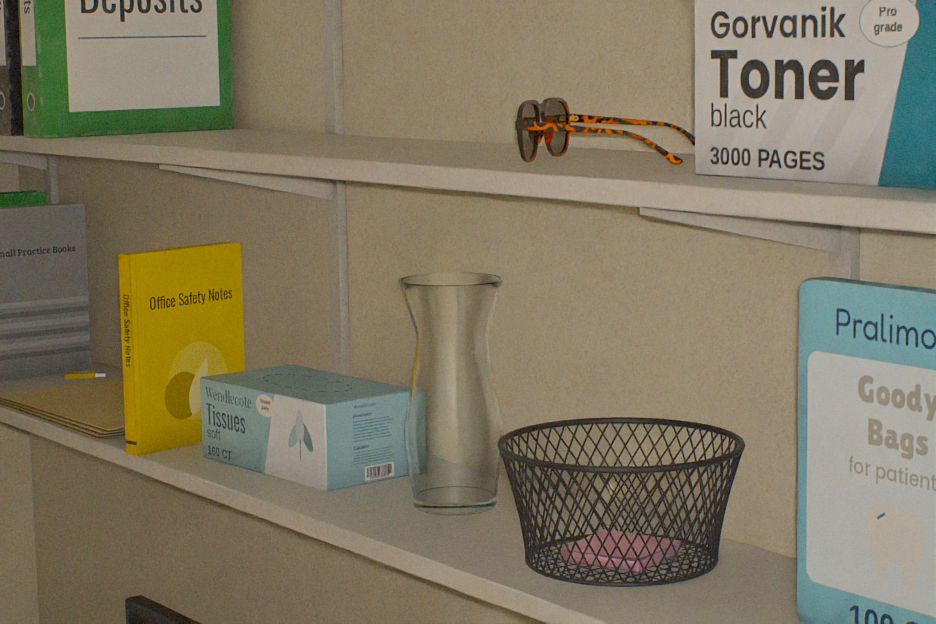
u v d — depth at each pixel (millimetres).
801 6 1378
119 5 2264
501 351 2017
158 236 2615
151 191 2620
